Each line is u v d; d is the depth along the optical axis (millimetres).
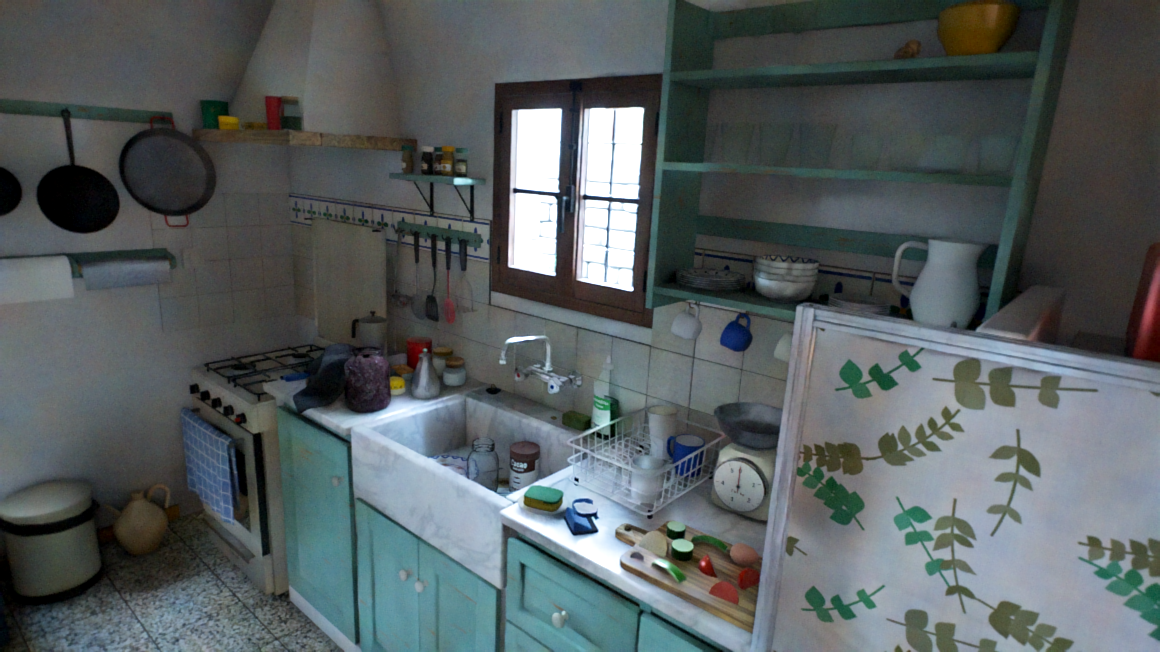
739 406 1712
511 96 2170
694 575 1338
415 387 2280
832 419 727
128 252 2761
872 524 717
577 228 2072
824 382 726
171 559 2830
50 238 2567
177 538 2983
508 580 1627
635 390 2007
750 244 1697
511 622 1654
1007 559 638
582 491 1697
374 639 2151
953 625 680
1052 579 616
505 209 2272
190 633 2407
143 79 2696
